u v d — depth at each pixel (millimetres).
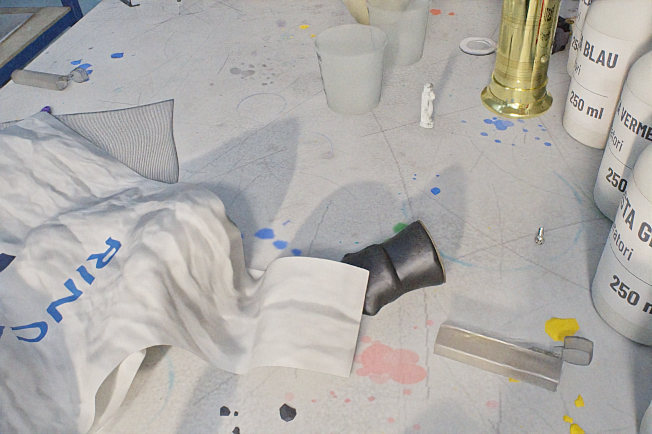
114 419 296
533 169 417
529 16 414
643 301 283
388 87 517
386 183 418
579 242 361
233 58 583
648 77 311
